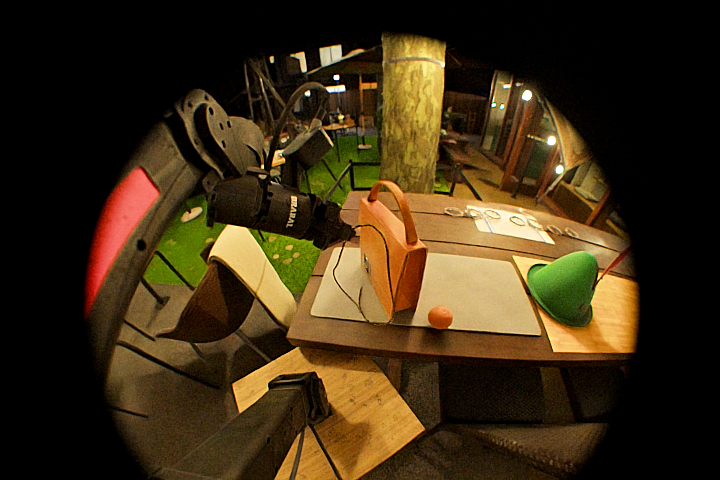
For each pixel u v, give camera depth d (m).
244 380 0.404
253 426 0.139
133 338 1.296
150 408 0.936
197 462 0.086
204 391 1.035
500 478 0.691
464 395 0.571
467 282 0.464
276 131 0.125
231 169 0.113
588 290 0.331
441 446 0.830
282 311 0.945
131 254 0.051
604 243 0.590
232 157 0.107
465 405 0.552
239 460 0.096
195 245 2.142
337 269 0.515
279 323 0.966
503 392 0.560
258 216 0.179
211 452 0.099
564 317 0.377
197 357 1.182
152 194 0.059
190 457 0.090
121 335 1.321
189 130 0.070
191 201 3.445
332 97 7.571
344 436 0.333
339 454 0.313
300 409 0.218
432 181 1.363
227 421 0.932
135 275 0.053
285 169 0.179
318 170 3.493
